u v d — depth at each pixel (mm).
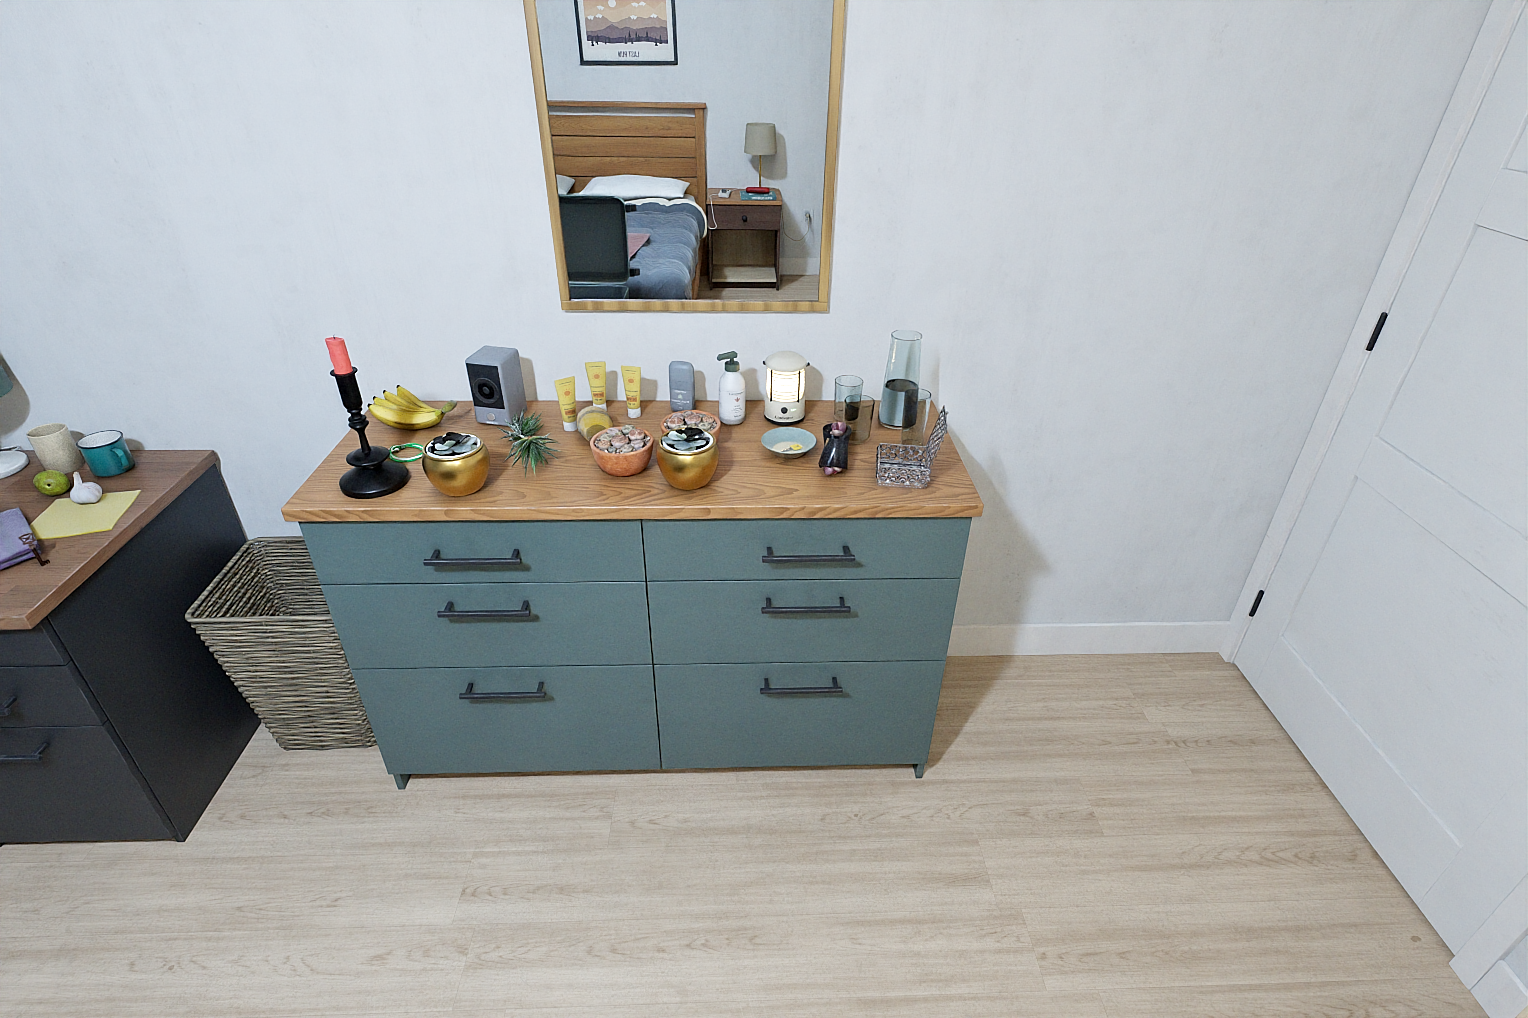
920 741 2020
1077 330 1972
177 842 1930
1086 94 1689
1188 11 1615
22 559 1617
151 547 1827
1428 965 1737
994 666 2490
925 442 1843
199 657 1988
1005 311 1938
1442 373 1775
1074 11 1607
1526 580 1579
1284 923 1810
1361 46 1662
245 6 1547
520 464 1724
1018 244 1853
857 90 1668
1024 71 1661
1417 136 1761
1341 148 1768
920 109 1692
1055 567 2367
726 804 2049
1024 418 2097
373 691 1853
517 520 1617
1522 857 1591
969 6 1595
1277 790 2117
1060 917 1813
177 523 1913
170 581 1888
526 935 1756
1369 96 1714
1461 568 1731
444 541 1637
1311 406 2112
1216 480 2225
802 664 1862
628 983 1675
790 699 1922
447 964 1701
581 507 1587
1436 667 1795
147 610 1813
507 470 1701
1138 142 1744
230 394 1972
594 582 1711
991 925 1794
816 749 2021
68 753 1725
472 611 1691
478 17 1572
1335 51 1665
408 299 1864
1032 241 1850
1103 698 2384
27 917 1769
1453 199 1733
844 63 1640
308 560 2173
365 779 2093
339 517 1576
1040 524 2282
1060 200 1804
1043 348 1994
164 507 1855
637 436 1686
